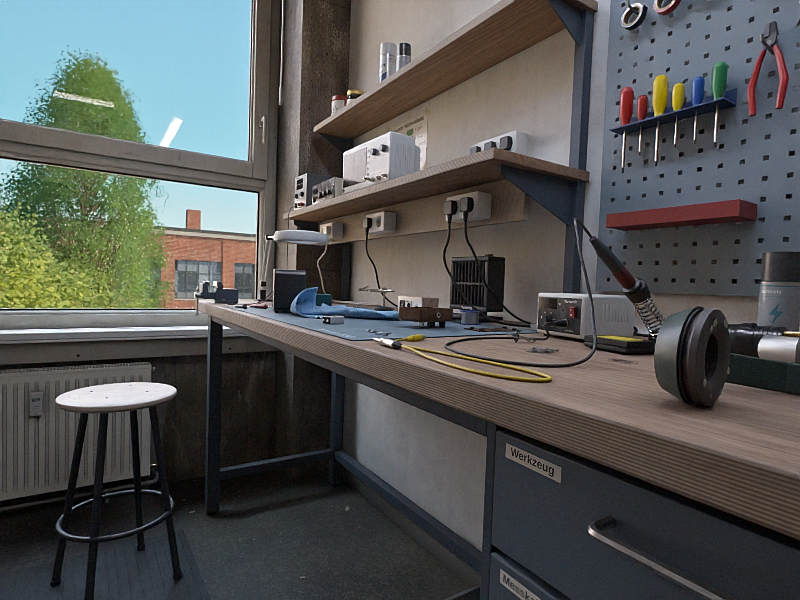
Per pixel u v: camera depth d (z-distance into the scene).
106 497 1.601
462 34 1.288
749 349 0.649
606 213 1.124
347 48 2.334
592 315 0.654
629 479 0.410
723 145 0.934
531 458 0.492
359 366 0.718
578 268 1.186
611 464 0.365
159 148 2.171
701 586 0.321
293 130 2.292
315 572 1.592
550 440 0.414
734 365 0.493
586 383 0.501
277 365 2.471
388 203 1.603
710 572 0.348
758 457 0.290
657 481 0.335
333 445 2.243
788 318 0.693
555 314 0.940
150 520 1.890
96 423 1.964
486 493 0.553
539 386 0.477
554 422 0.411
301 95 2.218
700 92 0.920
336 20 2.294
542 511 0.480
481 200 1.197
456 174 1.149
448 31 1.676
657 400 0.434
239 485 2.238
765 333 0.641
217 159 2.313
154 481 2.124
